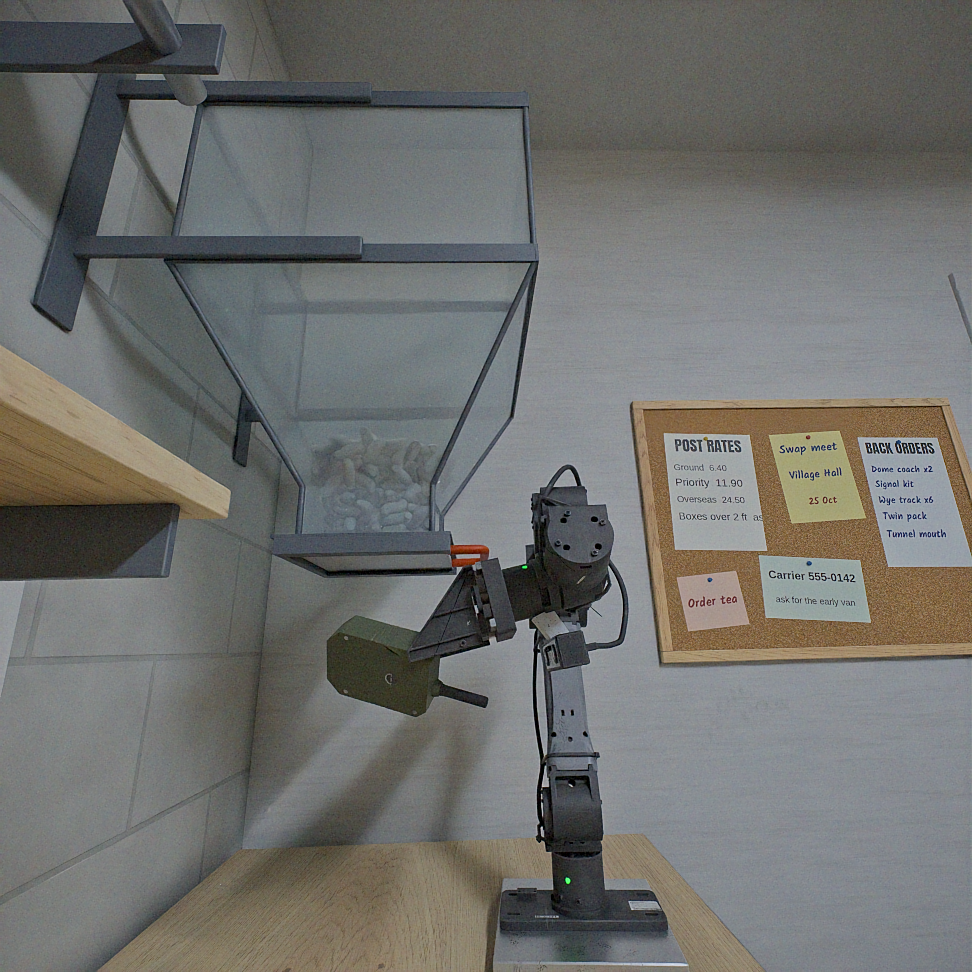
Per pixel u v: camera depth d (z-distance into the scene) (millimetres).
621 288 1296
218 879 756
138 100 661
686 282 1307
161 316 702
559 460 1152
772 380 1229
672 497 1122
